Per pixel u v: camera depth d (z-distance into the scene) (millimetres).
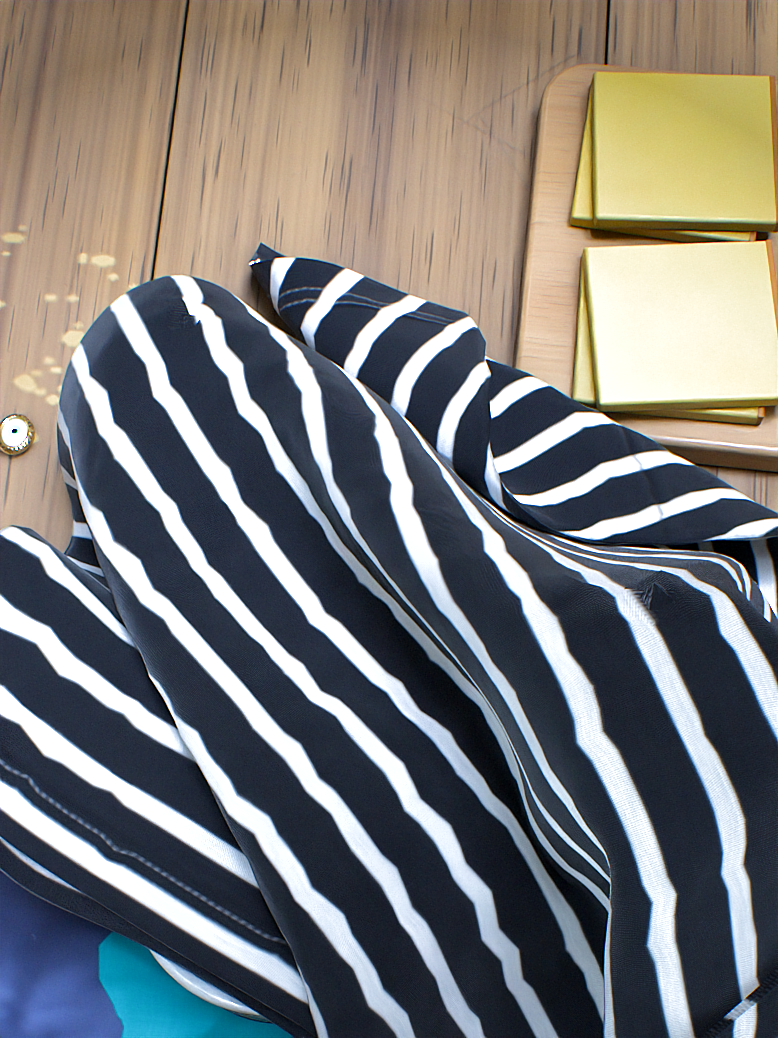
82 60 653
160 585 496
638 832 414
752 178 605
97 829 480
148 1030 548
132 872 476
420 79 651
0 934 557
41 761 484
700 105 613
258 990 465
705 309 590
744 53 655
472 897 473
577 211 609
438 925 468
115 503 508
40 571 499
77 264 628
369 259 629
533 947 487
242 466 516
